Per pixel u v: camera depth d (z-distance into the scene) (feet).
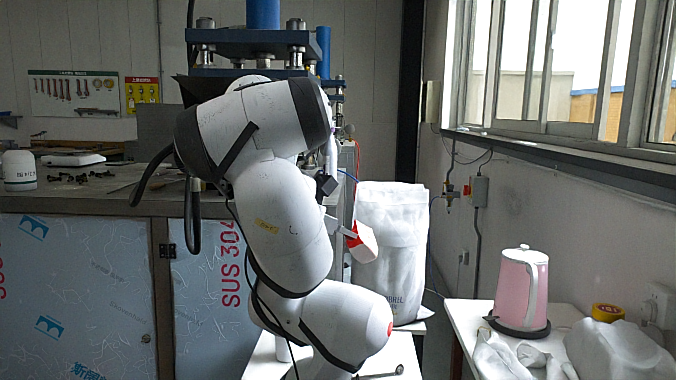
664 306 3.440
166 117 7.002
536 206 6.210
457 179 11.179
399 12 18.540
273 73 5.179
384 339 2.272
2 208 4.828
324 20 18.723
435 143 14.547
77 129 19.984
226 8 18.810
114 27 19.146
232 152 1.900
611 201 4.388
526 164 6.505
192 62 6.192
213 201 4.733
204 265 4.840
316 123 1.954
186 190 4.654
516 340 4.199
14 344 5.103
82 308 4.990
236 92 1.985
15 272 4.949
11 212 4.856
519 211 6.853
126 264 4.877
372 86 19.103
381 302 2.305
